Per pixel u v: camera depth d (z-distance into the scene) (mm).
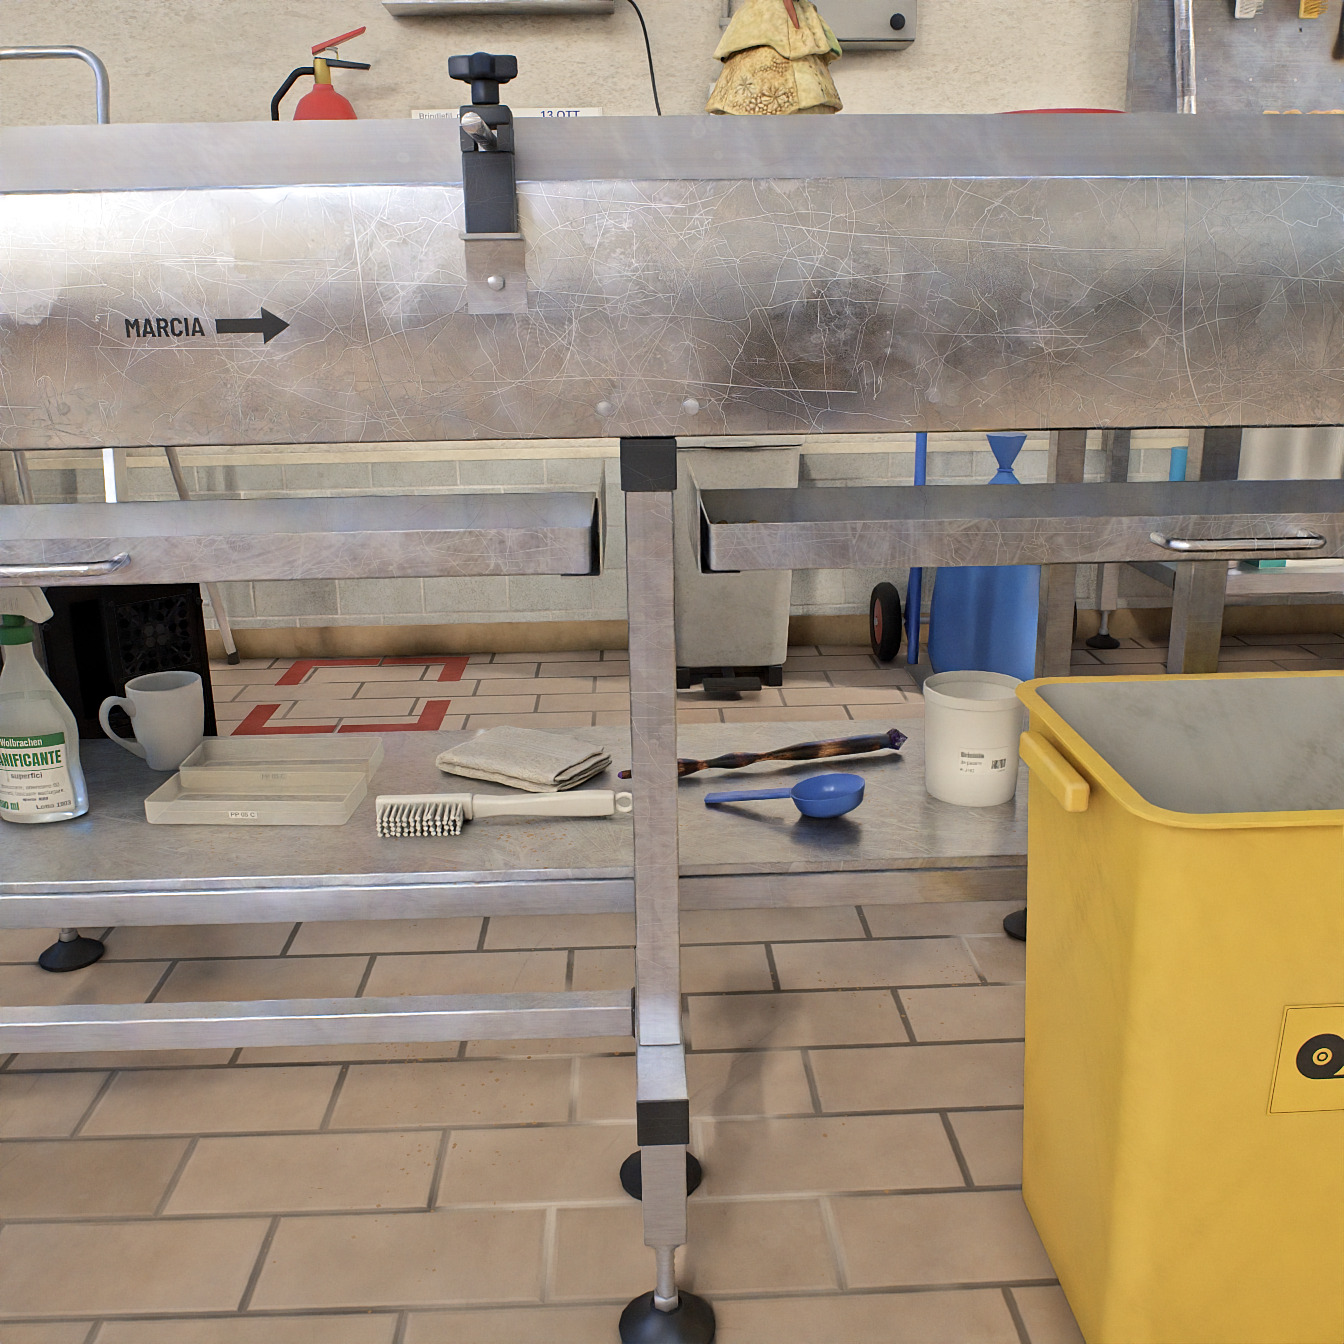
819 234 868
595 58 2742
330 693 2797
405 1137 1316
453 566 925
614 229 862
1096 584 3066
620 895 1237
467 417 893
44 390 877
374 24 2706
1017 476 3025
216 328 870
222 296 864
